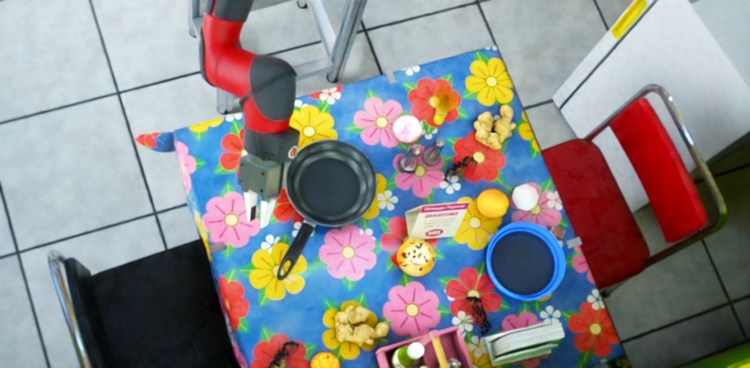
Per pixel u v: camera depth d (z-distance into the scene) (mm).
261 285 2172
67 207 2914
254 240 2201
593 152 2727
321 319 2170
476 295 2242
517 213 2318
